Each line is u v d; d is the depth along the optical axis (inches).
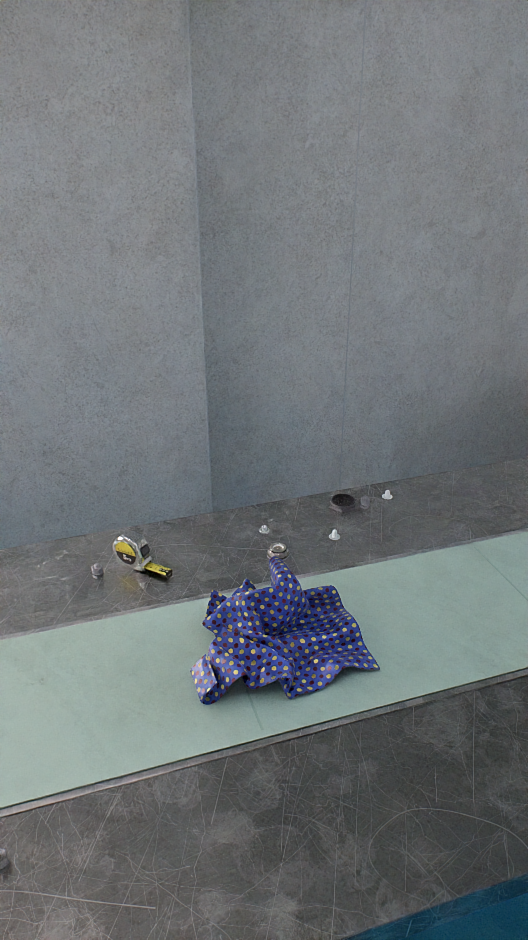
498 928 57.11
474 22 78.17
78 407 76.79
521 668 40.90
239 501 98.06
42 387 74.56
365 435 99.45
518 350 100.79
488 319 96.80
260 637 40.63
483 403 103.28
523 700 38.91
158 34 63.07
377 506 56.47
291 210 81.58
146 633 43.66
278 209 81.06
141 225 70.10
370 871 30.62
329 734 36.99
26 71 61.33
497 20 78.83
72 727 37.39
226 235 80.62
